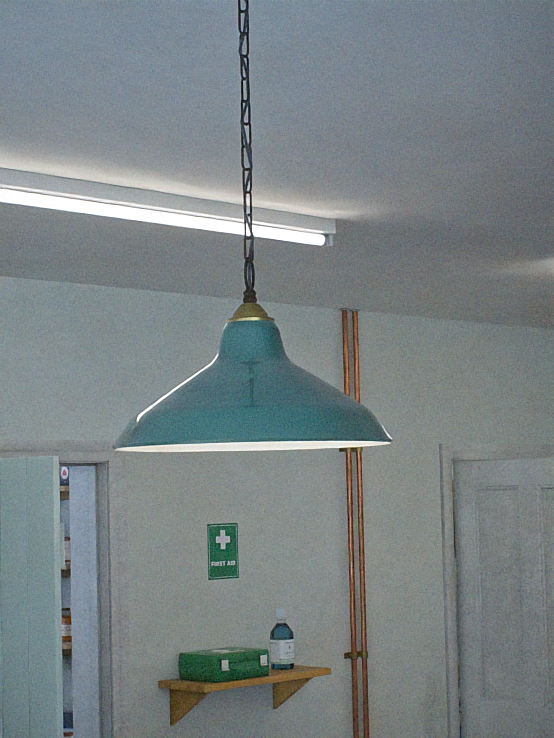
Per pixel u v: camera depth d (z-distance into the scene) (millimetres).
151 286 5364
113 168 3420
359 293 5690
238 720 5620
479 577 6461
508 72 2703
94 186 3557
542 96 2875
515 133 3172
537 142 3260
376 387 6281
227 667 5293
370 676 6133
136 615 5322
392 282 5410
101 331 5305
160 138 3144
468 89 2813
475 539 6477
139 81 2706
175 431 1808
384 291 5649
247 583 5700
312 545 5955
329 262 4903
